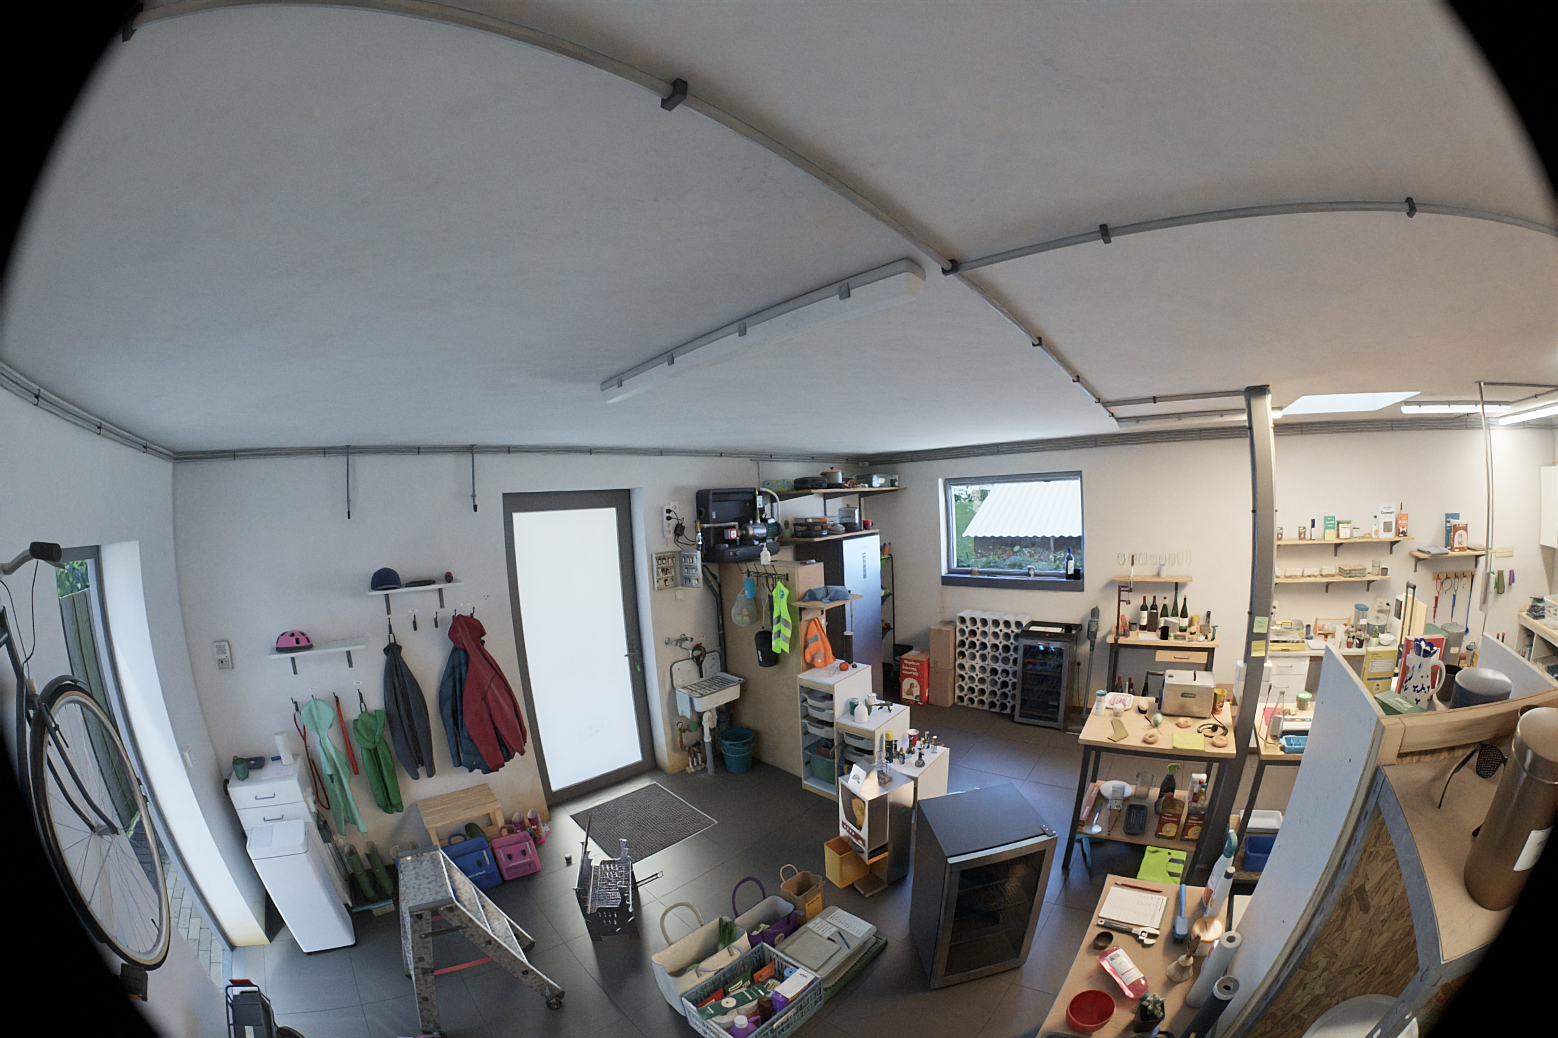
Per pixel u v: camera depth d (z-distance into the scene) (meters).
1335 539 2.399
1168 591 3.584
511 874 2.190
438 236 0.582
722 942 1.719
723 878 2.445
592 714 3.457
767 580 3.656
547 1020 1.247
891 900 2.184
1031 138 0.476
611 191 0.580
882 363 1.623
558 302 0.928
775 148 0.503
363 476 2.202
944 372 1.760
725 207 0.660
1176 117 0.365
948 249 0.809
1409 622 1.140
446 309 0.845
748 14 0.311
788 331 1.068
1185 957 0.664
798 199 0.650
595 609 3.547
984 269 0.885
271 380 0.917
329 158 0.326
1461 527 1.392
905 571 5.447
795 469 4.933
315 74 0.203
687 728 3.767
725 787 3.515
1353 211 0.363
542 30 0.283
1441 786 0.176
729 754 3.703
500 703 2.586
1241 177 0.427
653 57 0.352
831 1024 1.381
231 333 0.586
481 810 2.275
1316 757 0.583
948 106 0.439
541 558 3.251
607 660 3.592
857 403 2.350
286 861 1.115
